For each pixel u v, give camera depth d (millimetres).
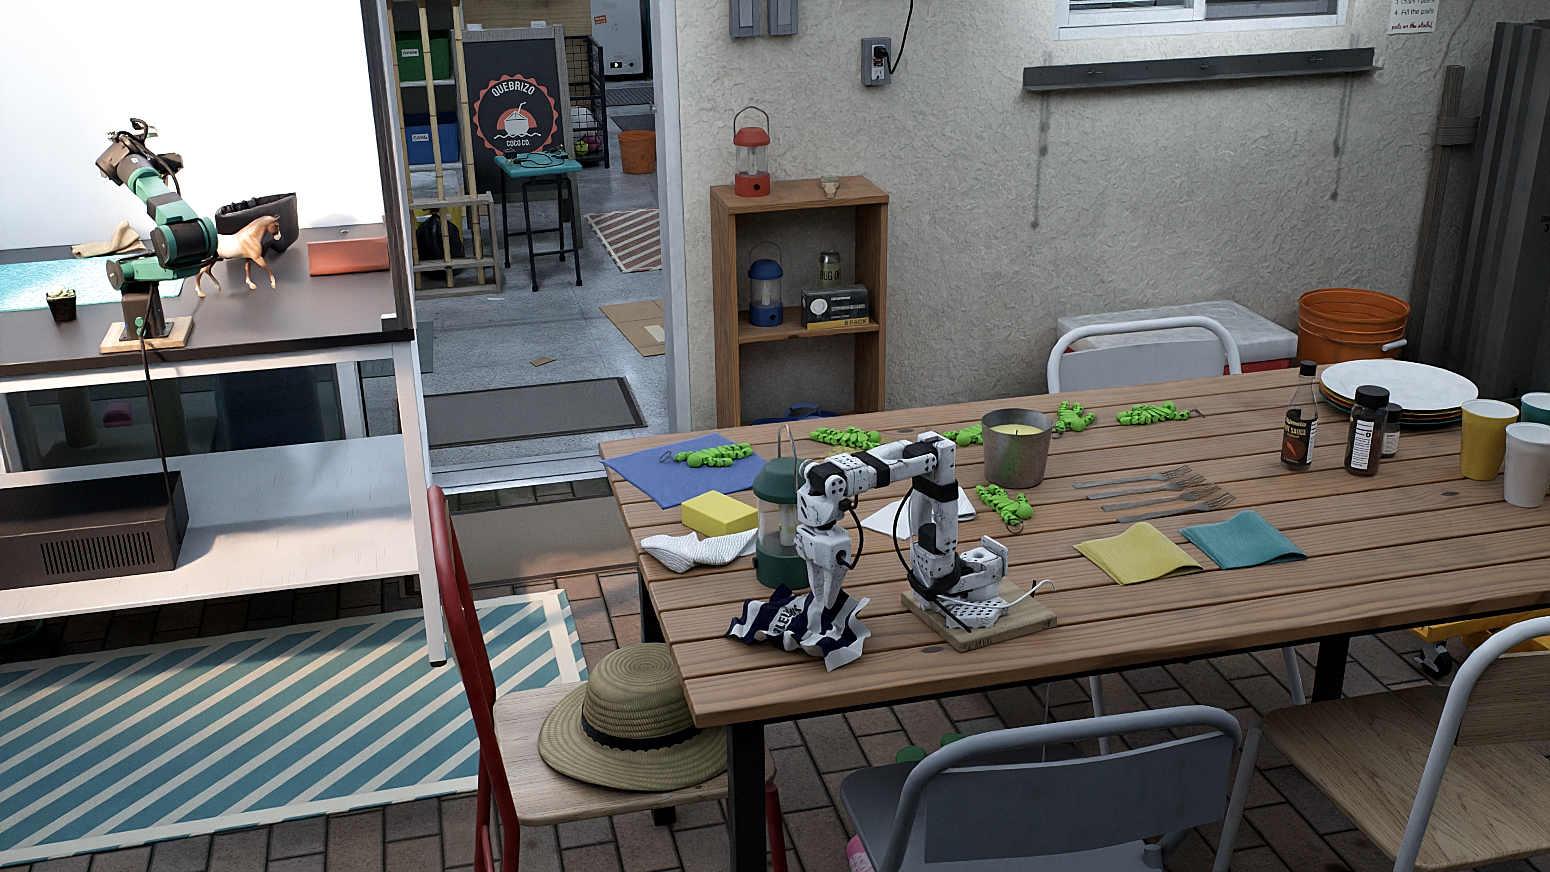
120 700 3148
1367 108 4308
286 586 3137
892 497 2289
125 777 2895
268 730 3035
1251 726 2220
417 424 3032
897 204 4083
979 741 1607
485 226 6740
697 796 2074
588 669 3241
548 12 7880
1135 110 4142
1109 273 4314
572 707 2251
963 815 1653
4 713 3110
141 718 3084
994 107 4043
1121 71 4085
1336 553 2094
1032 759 2134
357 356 2952
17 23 3372
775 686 1796
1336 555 2082
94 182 3535
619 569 3657
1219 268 4392
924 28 3916
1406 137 4374
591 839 2704
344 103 3596
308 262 3400
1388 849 1942
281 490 3576
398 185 2836
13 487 3319
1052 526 2181
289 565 3216
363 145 3642
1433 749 1787
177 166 2894
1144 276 4344
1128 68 4087
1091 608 1957
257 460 3746
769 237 4032
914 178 4066
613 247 6358
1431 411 2474
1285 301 4488
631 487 2332
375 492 3556
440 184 5666
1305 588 1998
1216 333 2919
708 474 2370
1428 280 4513
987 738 1608
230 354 2883
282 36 3508
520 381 4892
